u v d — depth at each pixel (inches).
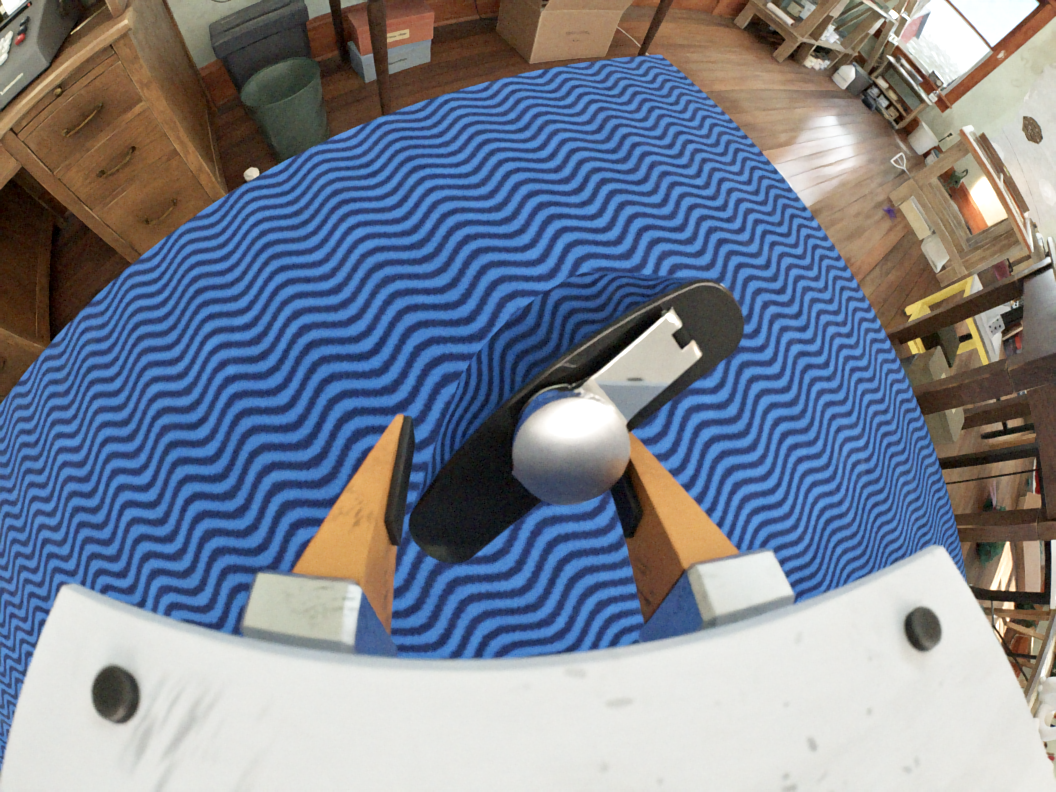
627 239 13.19
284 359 10.41
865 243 58.38
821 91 73.36
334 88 45.04
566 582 10.49
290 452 9.93
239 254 10.75
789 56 75.43
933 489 14.16
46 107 9.87
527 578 10.35
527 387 3.20
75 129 13.24
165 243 10.28
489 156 13.04
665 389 3.27
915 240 65.49
